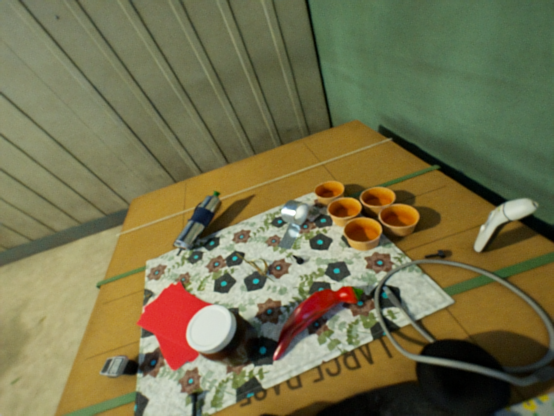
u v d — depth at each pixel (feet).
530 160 1.699
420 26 2.086
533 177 1.730
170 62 4.065
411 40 2.247
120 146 4.827
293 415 1.077
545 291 1.280
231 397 1.302
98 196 5.473
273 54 4.290
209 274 1.959
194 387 1.386
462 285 1.402
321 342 1.378
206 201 2.320
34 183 4.978
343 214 2.014
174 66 4.114
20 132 4.311
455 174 2.459
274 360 1.354
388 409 1.031
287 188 2.533
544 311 1.220
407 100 2.668
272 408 1.231
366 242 1.615
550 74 1.386
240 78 4.441
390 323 1.354
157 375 1.490
